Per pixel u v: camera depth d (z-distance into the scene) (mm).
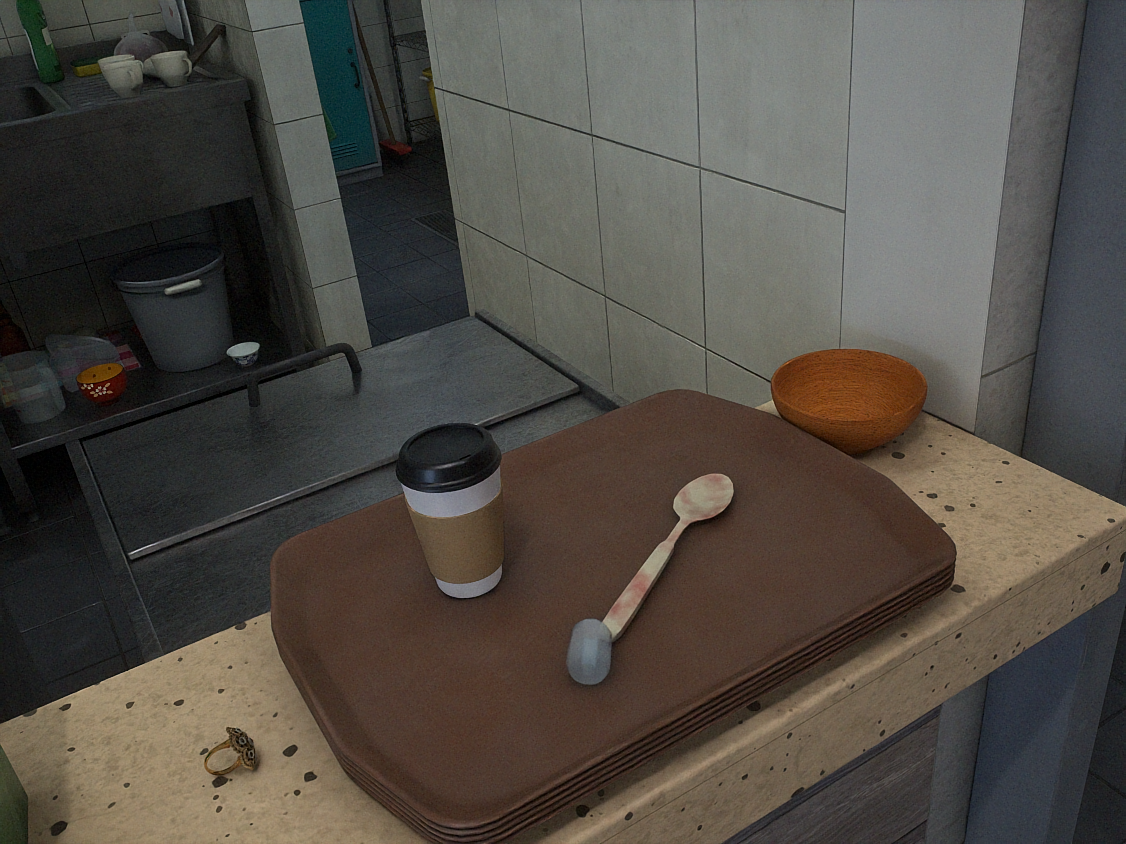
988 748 1039
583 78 1148
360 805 561
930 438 827
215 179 2364
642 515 732
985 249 757
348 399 1107
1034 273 787
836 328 927
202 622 815
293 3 2244
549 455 802
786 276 962
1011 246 758
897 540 678
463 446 631
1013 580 670
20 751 622
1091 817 1481
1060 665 918
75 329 2825
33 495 2573
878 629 612
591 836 533
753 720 587
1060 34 696
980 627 666
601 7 1073
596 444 818
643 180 1114
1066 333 798
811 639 581
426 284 3570
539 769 541
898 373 837
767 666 567
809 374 862
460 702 589
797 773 616
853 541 683
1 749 566
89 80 2538
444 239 3975
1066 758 965
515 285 1490
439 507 620
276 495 951
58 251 2824
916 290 829
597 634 628
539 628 638
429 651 629
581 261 1295
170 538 907
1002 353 805
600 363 1343
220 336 2657
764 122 917
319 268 2509
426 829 511
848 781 940
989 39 696
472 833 496
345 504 944
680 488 757
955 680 676
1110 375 777
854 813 970
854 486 727
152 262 2711
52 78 2537
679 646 612
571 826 536
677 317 1147
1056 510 729
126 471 1017
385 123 5005
